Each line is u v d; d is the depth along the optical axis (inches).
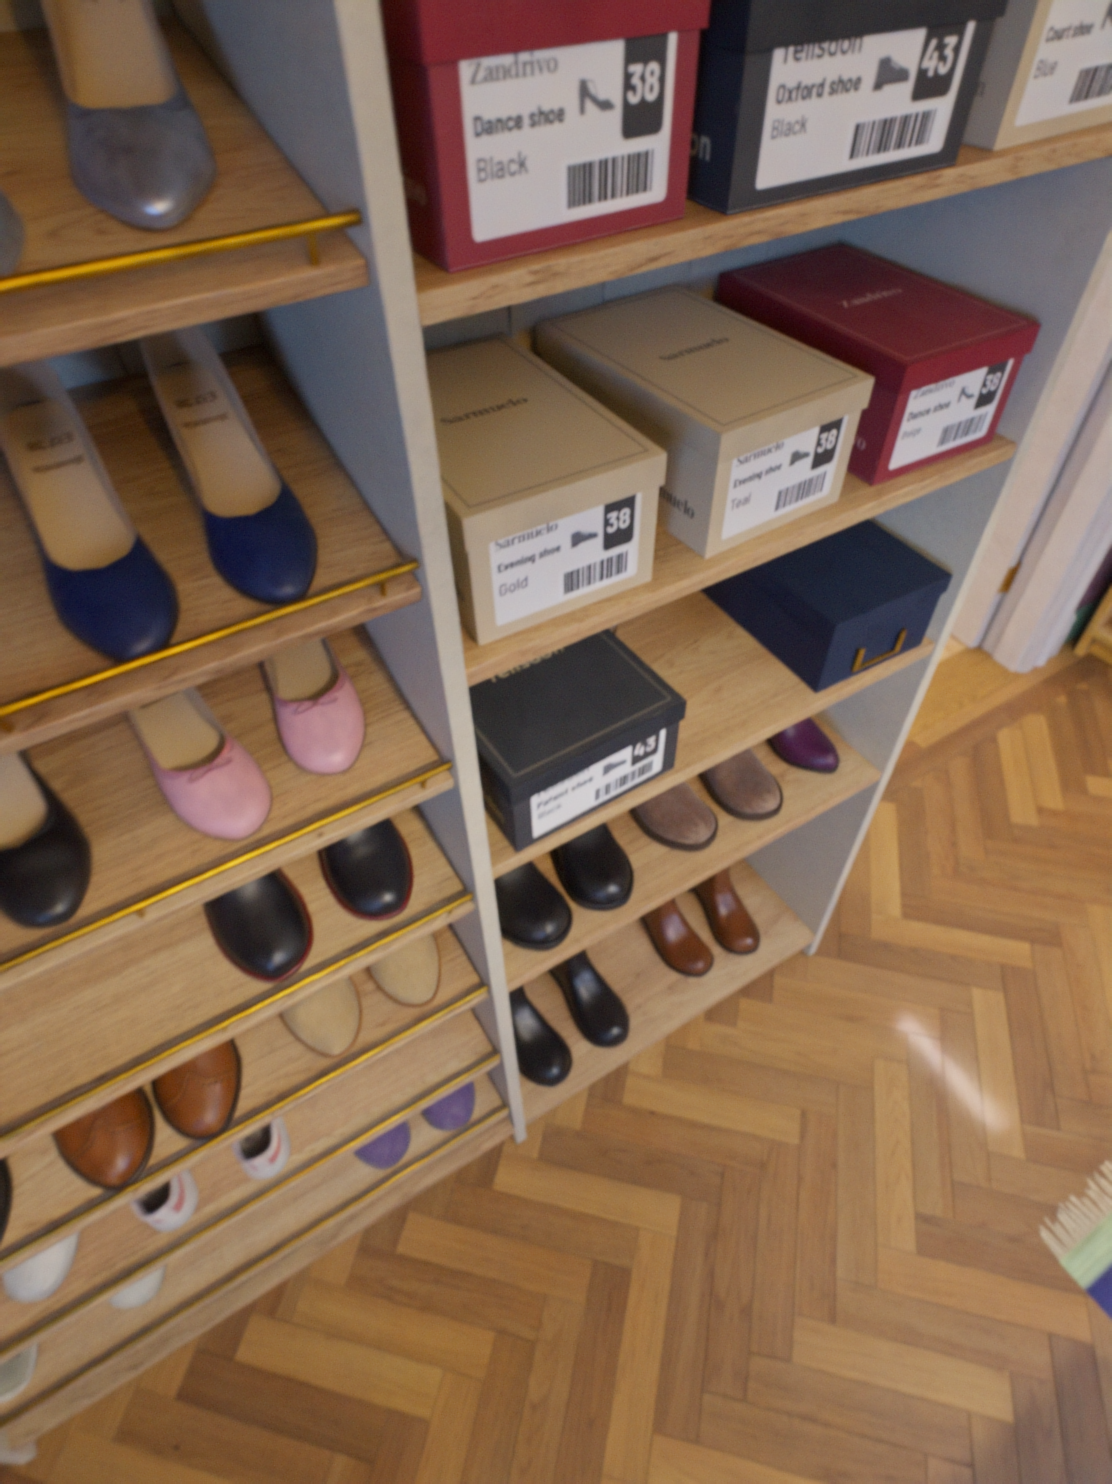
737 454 30.31
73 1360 50.66
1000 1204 61.11
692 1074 67.82
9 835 29.48
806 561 45.27
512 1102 58.02
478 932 42.07
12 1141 32.90
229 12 20.69
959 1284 57.81
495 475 27.60
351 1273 58.84
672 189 22.82
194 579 25.35
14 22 22.94
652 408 31.83
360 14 16.05
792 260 40.69
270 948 36.14
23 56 22.25
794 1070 67.91
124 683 23.27
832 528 35.40
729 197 23.35
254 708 33.63
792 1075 67.64
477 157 19.60
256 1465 51.99
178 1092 40.89
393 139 17.65
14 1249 38.48
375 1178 57.30
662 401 31.18
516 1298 57.68
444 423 30.08
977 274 37.57
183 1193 46.54
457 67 18.24
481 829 35.31
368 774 32.70
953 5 23.01
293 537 25.34
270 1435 52.96
